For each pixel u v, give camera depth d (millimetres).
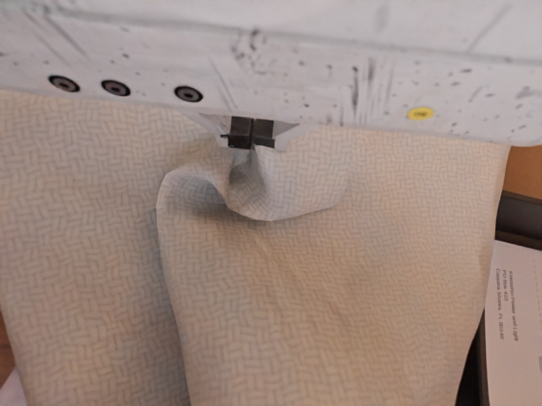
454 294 172
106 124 156
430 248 183
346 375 125
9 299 134
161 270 160
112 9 82
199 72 97
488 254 199
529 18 75
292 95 103
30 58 98
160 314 155
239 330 127
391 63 87
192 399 125
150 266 158
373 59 86
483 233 199
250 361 120
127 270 152
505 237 306
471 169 202
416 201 192
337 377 123
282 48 85
